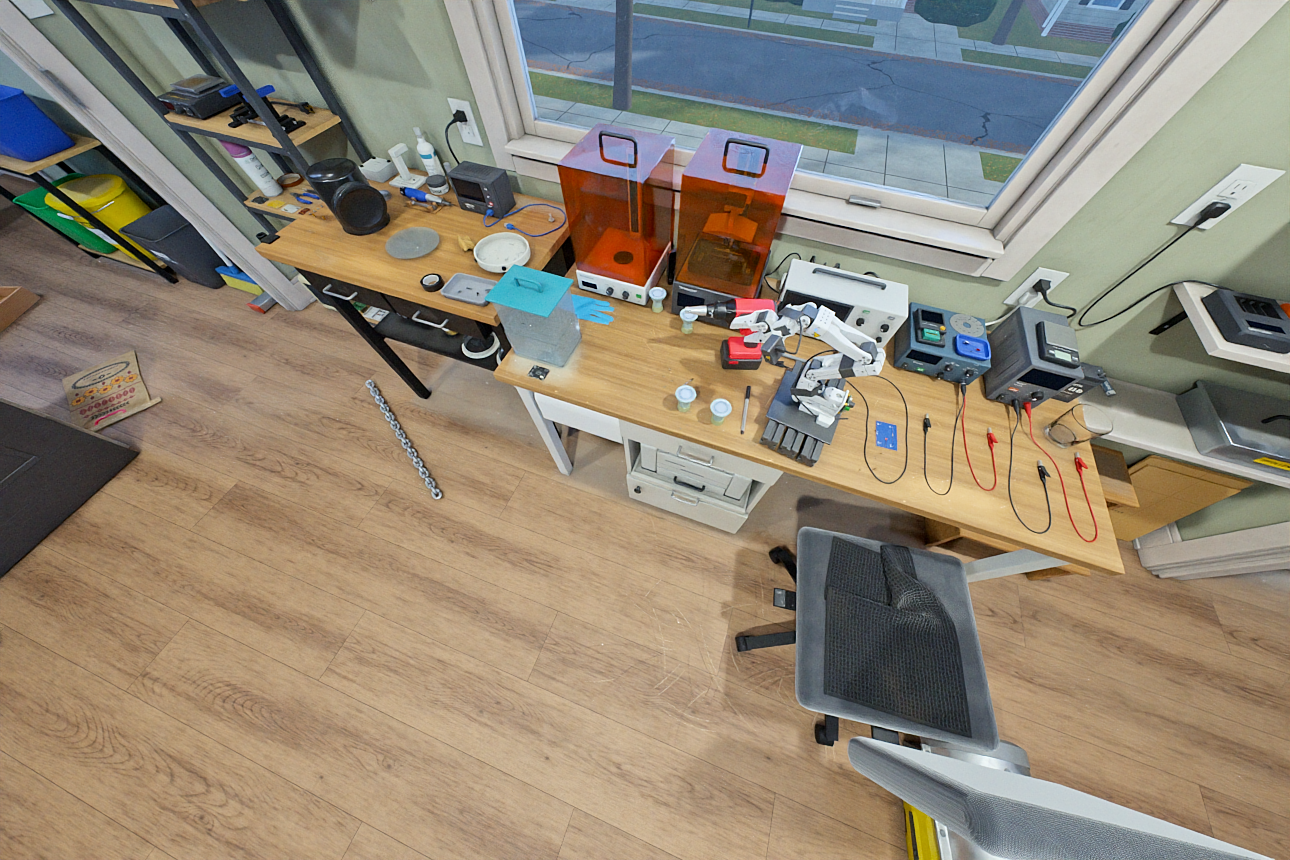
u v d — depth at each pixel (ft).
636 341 3.546
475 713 4.032
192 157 5.200
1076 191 2.688
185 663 4.191
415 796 3.693
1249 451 3.130
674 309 3.652
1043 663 4.402
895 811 3.726
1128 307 3.188
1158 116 2.290
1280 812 3.795
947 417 3.198
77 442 4.859
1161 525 4.833
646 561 4.868
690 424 3.098
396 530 4.986
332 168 3.452
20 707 3.961
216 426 5.701
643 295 3.638
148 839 3.499
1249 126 2.240
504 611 4.533
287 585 4.617
